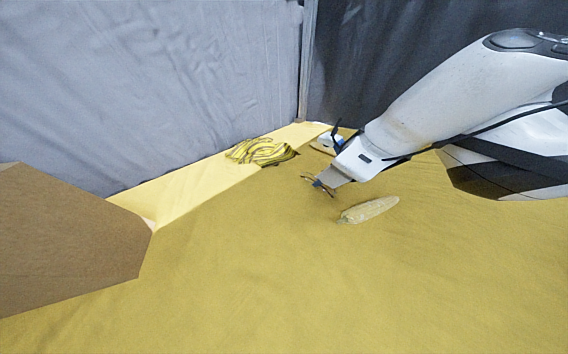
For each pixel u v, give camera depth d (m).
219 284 0.253
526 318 0.216
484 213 0.367
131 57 0.333
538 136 0.130
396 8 0.490
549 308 0.224
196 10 0.369
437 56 0.522
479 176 0.152
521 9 0.388
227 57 0.481
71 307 0.231
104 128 0.353
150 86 0.380
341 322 0.214
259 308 0.228
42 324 0.216
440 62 0.530
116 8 0.291
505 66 0.102
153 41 0.344
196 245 0.309
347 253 0.293
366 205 0.343
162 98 0.413
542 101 0.141
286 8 0.537
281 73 0.692
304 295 0.240
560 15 0.370
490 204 0.390
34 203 0.174
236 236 0.324
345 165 0.204
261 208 0.387
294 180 0.480
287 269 0.271
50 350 0.196
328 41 0.651
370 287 0.248
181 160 0.543
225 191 0.441
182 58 0.402
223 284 0.253
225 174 0.511
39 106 0.283
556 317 0.216
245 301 0.235
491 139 0.150
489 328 0.208
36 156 0.307
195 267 0.275
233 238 0.321
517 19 0.399
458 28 0.463
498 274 0.261
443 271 0.265
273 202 0.404
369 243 0.308
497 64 0.104
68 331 0.210
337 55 0.660
